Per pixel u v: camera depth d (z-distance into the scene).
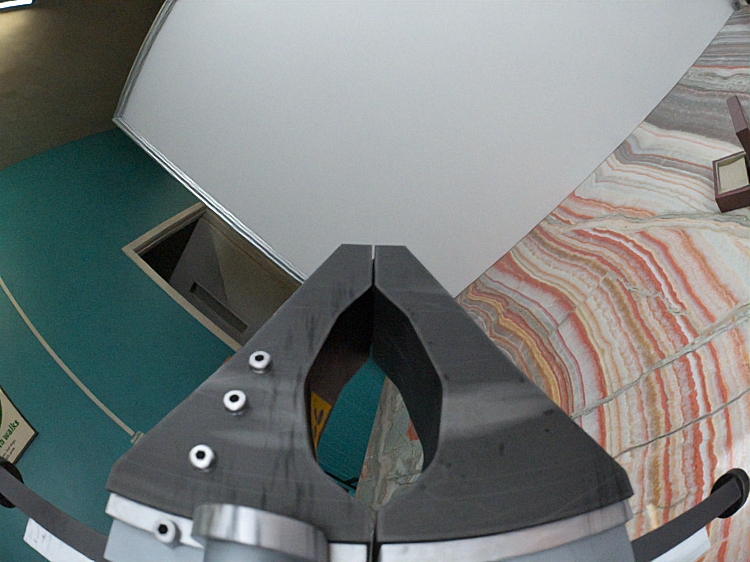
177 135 0.700
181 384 1.660
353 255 0.095
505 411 0.054
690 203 0.306
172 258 3.214
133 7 1.513
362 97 0.605
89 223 1.772
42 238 1.425
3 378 0.862
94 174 2.003
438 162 0.640
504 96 0.554
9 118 1.111
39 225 1.440
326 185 0.703
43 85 1.258
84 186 1.877
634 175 0.450
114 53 1.732
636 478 0.194
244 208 0.762
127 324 1.628
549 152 0.584
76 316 1.397
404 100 0.594
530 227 0.663
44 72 1.186
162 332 1.772
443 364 0.064
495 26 0.491
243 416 0.052
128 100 0.668
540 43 0.487
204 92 0.640
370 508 0.465
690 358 0.216
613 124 0.523
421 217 0.700
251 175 0.720
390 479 0.487
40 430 0.904
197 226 2.806
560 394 0.343
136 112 0.683
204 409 0.052
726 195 0.228
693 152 0.332
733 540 0.071
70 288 1.448
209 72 0.616
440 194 0.669
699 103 0.348
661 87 0.452
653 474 0.182
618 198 0.461
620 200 0.454
